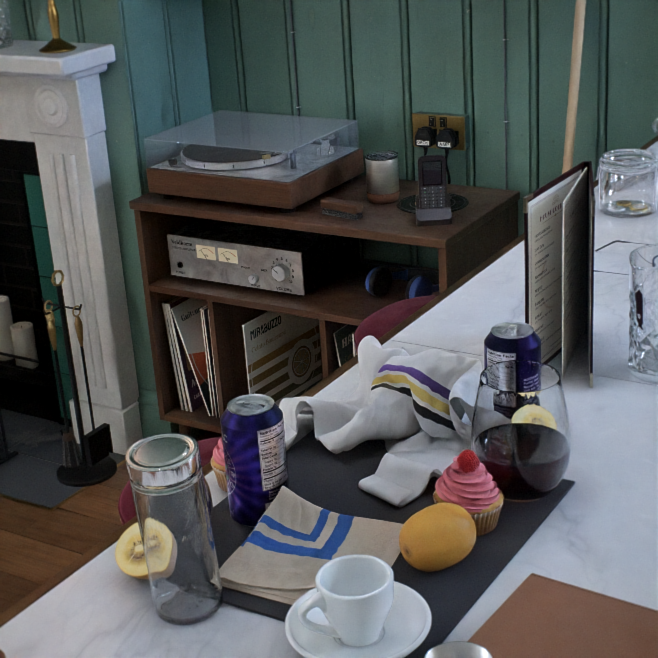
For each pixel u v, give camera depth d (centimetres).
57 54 321.4
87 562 120.7
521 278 183.8
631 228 201.3
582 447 135.5
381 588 101.9
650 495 125.5
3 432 361.5
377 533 120.3
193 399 355.3
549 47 306.5
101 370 364.0
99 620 111.8
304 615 102.0
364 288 327.8
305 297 324.5
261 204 314.2
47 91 336.4
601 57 300.8
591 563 115.2
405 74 329.5
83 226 348.3
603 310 170.6
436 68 324.1
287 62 346.8
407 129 334.9
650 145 246.5
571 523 121.6
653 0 289.7
